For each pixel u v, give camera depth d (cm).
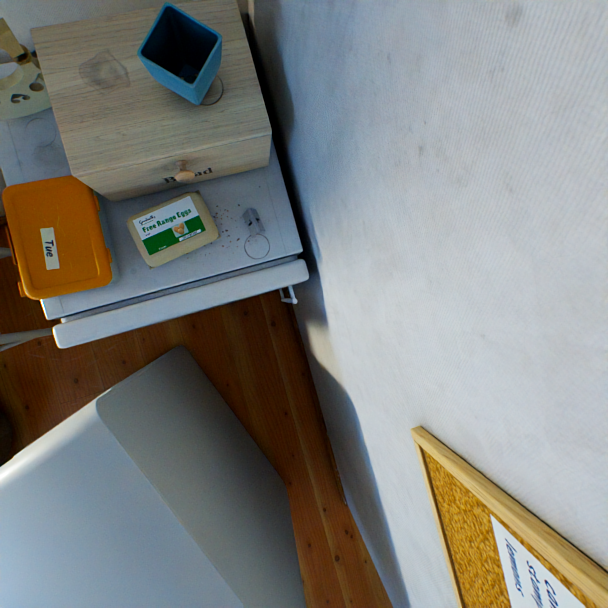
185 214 63.8
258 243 72.7
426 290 30.8
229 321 155.4
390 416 52.5
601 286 15.3
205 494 84.4
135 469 66.9
